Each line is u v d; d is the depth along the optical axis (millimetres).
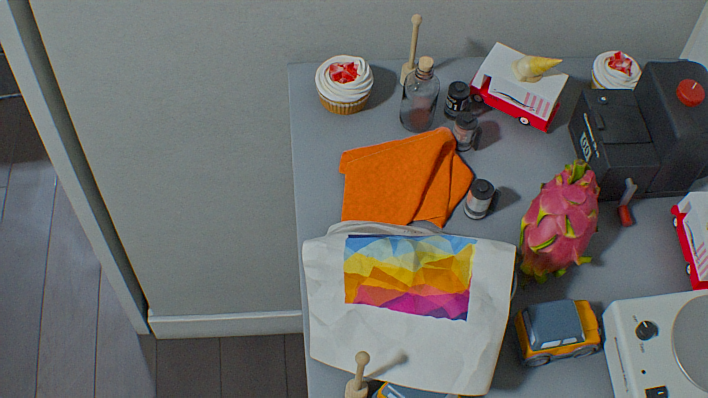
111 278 1377
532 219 736
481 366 633
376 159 816
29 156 1857
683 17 917
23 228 1739
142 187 1136
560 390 698
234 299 1495
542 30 926
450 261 659
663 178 789
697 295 703
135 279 1495
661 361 663
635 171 771
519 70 827
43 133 999
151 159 1079
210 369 1577
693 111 743
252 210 1222
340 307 677
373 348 666
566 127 876
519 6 888
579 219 717
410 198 796
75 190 1124
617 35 942
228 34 885
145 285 1412
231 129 1040
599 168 786
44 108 955
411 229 709
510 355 717
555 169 841
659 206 820
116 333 1609
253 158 1103
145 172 1104
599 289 760
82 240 1731
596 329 701
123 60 900
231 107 1001
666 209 819
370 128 859
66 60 885
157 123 1011
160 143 1050
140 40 875
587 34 937
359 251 655
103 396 1526
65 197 1794
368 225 712
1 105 1947
